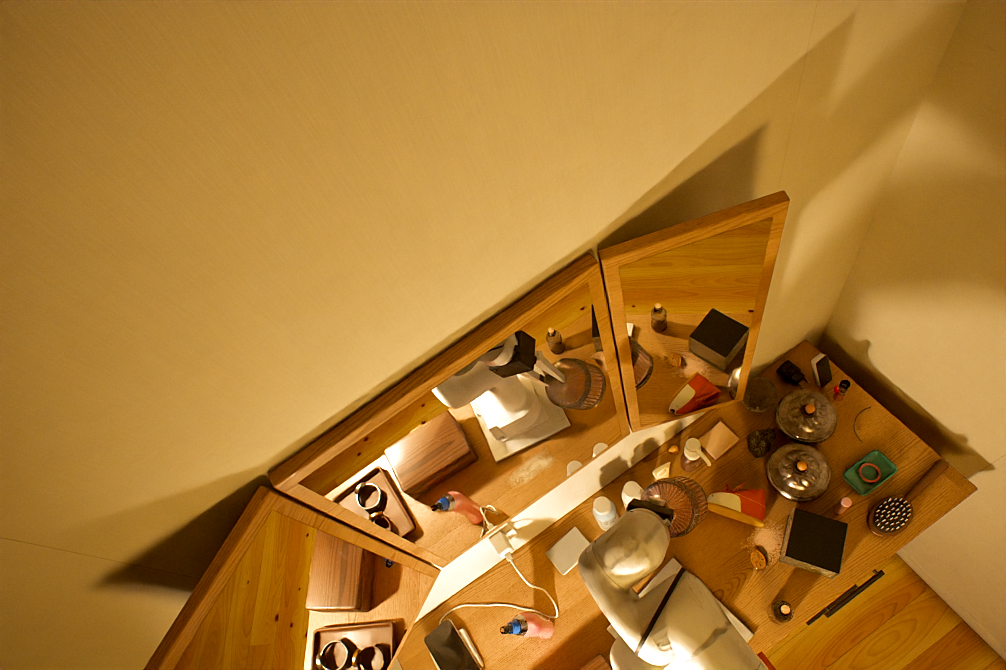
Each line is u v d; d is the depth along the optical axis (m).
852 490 1.251
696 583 0.751
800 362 1.406
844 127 0.812
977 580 1.547
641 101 0.568
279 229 0.455
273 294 0.495
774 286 1.084
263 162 0.411
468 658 1.255
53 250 0.377
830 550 1.144
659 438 1.356
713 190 0.746
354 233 0.496
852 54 0.700
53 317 0.407
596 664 1.152
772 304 1.144
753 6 0.558
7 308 0.386
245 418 0.581
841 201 0.980
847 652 1.759
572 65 0.495
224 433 0.580
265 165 0.413
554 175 0.576
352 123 0.426
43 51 0.306
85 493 0.536
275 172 0.421
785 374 1.367
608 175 0.618
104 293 0.415
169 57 0.338
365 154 0.450
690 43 0.548
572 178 0.592
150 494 0.584
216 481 0.624
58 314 0.407
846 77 0.728
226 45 0.349
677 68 0.562
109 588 0.654
